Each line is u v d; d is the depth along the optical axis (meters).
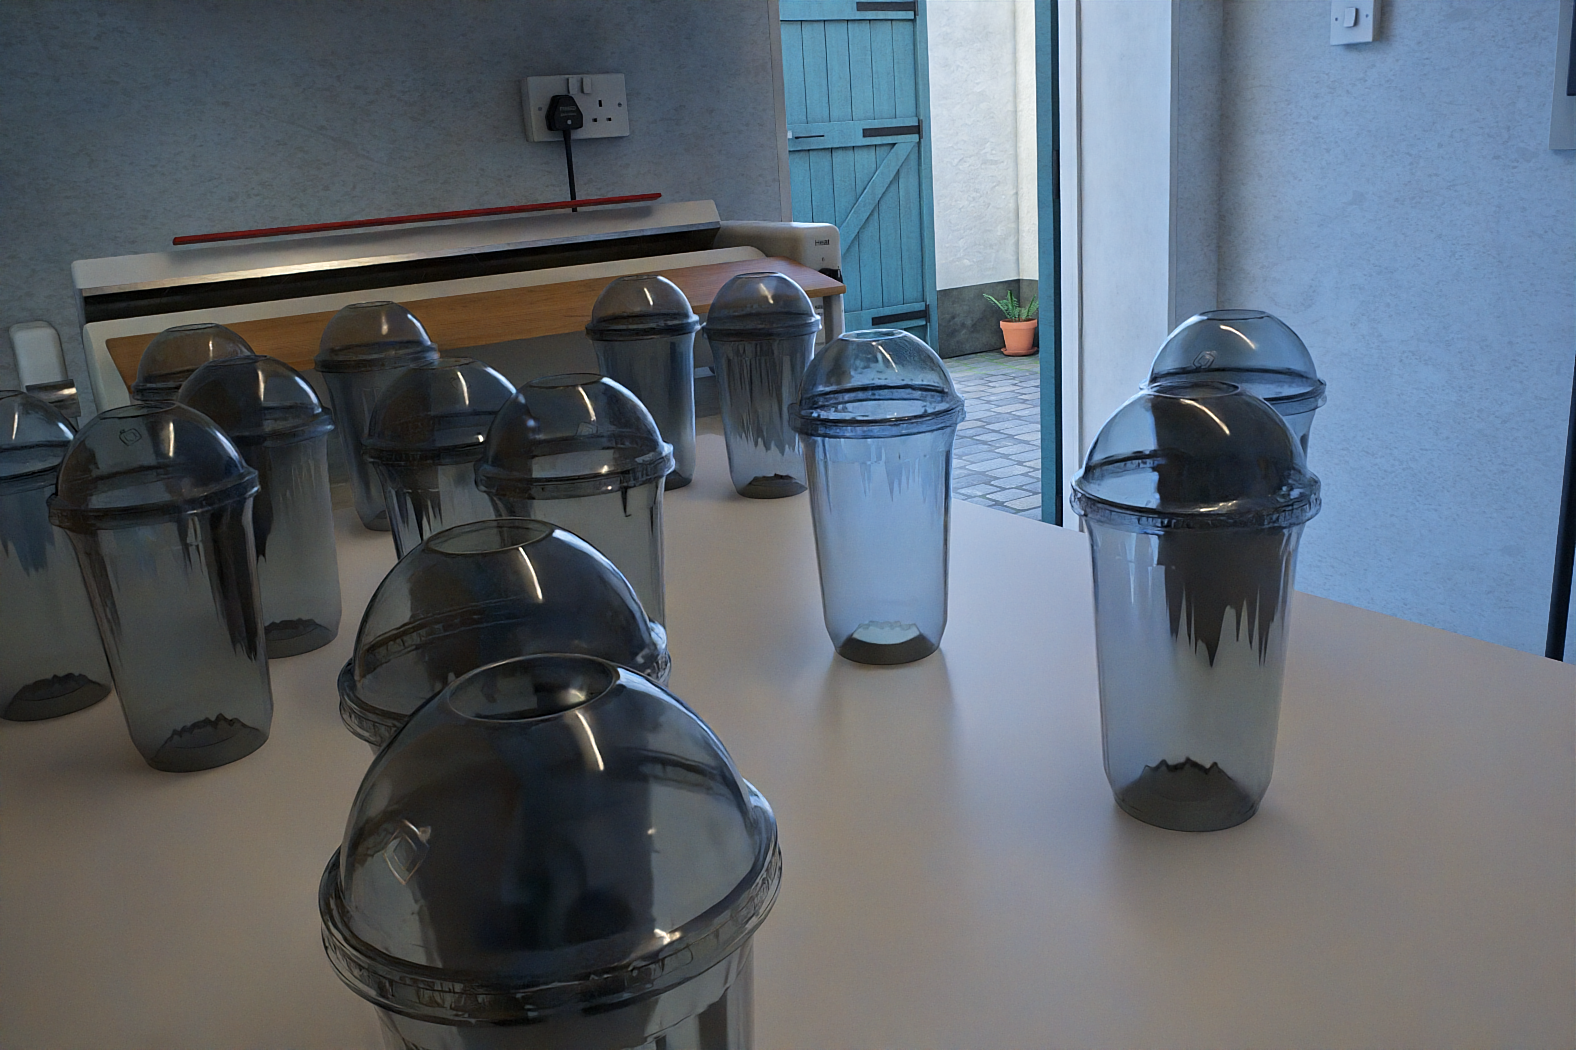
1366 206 2.364
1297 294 2.525
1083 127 2.707
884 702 0.725
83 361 1.626
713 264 1.657
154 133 1.615
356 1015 0.487
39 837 0.635
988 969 0.490
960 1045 0.450
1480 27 2.126
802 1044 0.456
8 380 1.587
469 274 1.672
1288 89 2.449
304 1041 0.474
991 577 0.913
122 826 0.641
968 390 5.848
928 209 6.435
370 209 1.771
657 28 1.934
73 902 0.575
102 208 1.602
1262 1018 0.453
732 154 2.041
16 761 0.722
